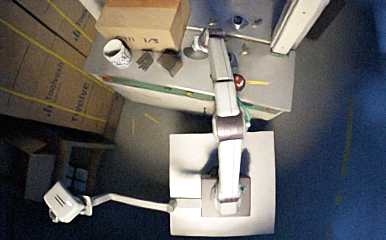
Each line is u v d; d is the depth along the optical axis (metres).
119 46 0.858
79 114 1.184
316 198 1.311
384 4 1.507
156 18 0.698
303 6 0.491
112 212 1.522
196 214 0.908
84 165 1.384
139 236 1.452
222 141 0.379
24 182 0.982
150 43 0.814
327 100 1.444
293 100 1.491
